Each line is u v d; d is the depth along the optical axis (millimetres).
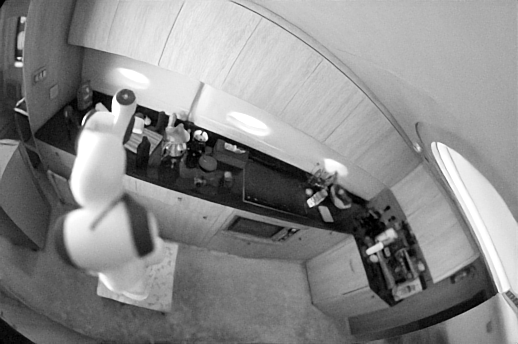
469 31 51
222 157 1274
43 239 644
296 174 1753
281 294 1807
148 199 1025
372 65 455
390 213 2037
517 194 102
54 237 139
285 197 1453
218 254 1743
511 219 258
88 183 189
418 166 1581
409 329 2433
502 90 58
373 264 1574
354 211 2041
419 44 148
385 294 1370
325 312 1821
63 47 367
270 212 1261
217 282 1541
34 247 538
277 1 406
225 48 745
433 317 2460
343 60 768
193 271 1478
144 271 592
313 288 1955
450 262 1001
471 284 865
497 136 111
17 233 347
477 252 792
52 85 446
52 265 631
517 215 123
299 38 749
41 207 666
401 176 1692
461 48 79
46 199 754
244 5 581
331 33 443
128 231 227
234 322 1348
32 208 532
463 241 953
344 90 978
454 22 59
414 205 1526
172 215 1182
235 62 812
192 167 1114
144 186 933
